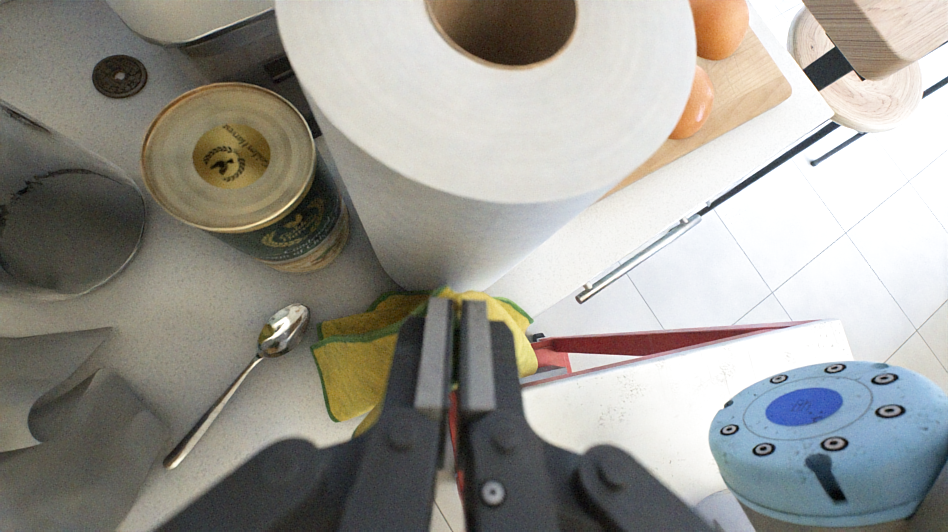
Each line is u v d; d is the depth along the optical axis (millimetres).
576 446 303
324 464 68
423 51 106
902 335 1485
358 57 102
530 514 60
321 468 63
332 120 98
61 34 315
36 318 273
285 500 58
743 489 164
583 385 313
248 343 292
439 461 86
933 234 1614
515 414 75
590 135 109
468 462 72
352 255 318
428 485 62
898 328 1489
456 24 146
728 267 1417
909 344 1482
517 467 66
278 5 101
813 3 484
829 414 160
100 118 307
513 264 215
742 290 1408
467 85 106
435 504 1102
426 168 99
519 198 102
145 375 277
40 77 306
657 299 1345
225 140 199
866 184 1607
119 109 311
